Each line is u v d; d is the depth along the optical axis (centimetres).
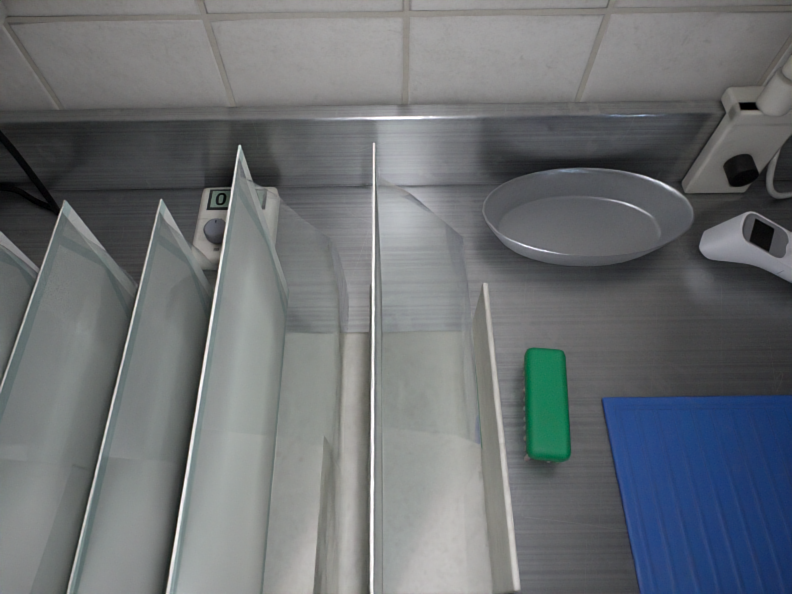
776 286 51.1
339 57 46.5
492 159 53.9
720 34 45.0
